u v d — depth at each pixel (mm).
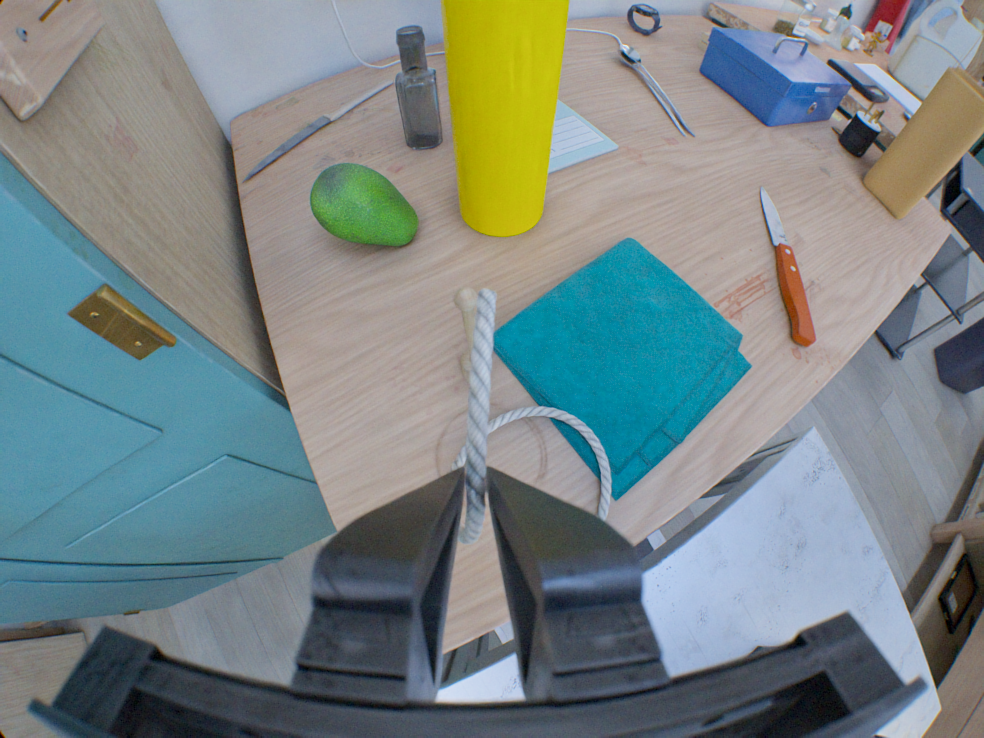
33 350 126
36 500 194
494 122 238
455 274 334
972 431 1112
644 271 329
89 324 142
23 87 66
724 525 324
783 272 330
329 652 52
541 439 281
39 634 675
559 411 278
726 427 284
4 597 256
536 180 299
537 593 67
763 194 386
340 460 274
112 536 320
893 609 271
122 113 171
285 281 334
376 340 310
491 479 125
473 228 352
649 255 335
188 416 254
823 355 308
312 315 320
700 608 295
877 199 410
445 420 286
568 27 552
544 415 281
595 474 270
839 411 1170
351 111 439
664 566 312
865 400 1185
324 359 304
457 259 341
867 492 1050
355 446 278
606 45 524
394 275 334
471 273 335
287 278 335
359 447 278
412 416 287
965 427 1122
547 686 56
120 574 436
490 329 135
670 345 302
